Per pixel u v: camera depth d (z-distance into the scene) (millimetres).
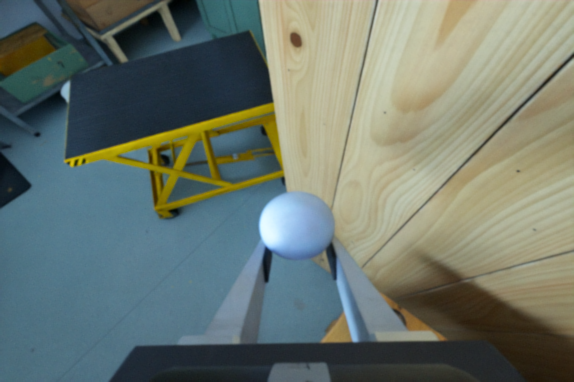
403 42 233
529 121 218
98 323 1200
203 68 996
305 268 1238
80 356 1144
